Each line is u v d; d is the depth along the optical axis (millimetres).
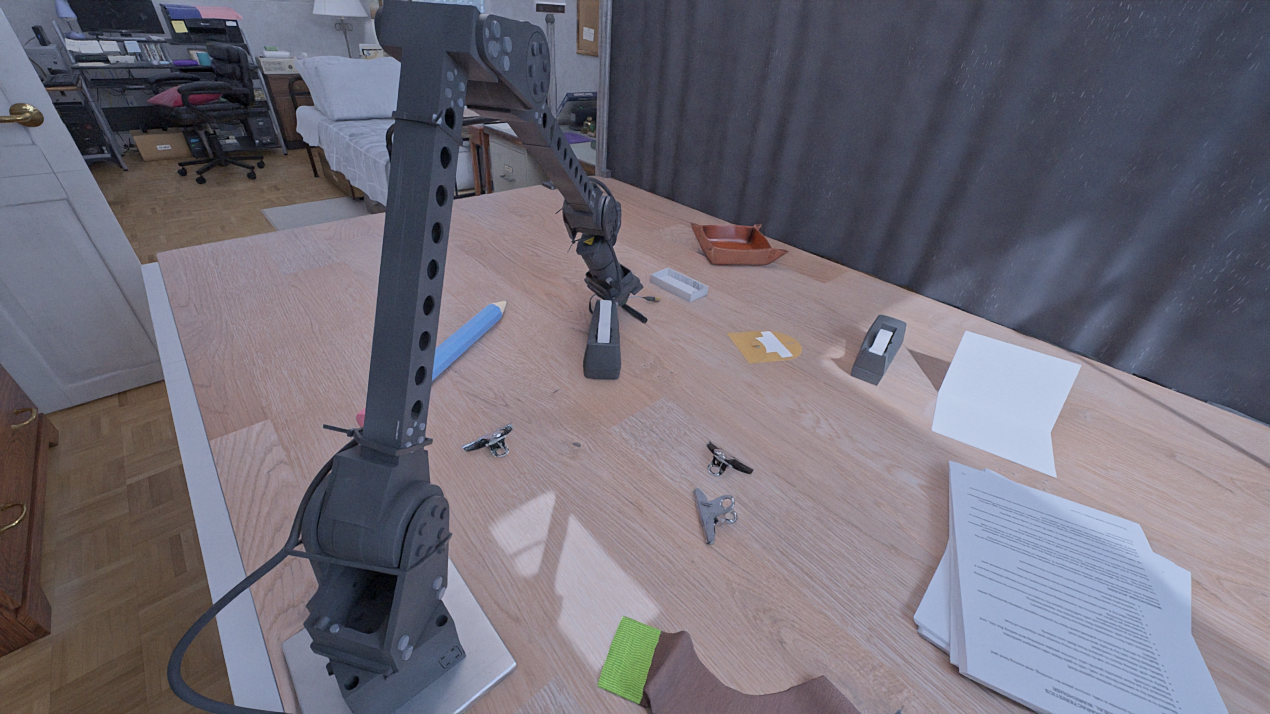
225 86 3619
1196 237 801
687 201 1578
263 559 518
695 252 1271
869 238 1190
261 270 1050
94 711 1040
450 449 661
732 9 1247
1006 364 794
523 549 545
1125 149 828
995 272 1019
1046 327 995
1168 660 466
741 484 641
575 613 491
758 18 1210
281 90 4493
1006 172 956
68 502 1448
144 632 1172
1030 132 909
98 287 1661
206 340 831
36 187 1468
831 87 1138
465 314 950
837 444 713
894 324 897
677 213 1517
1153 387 883
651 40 1470
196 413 693
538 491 612
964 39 933
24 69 1357
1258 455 747
